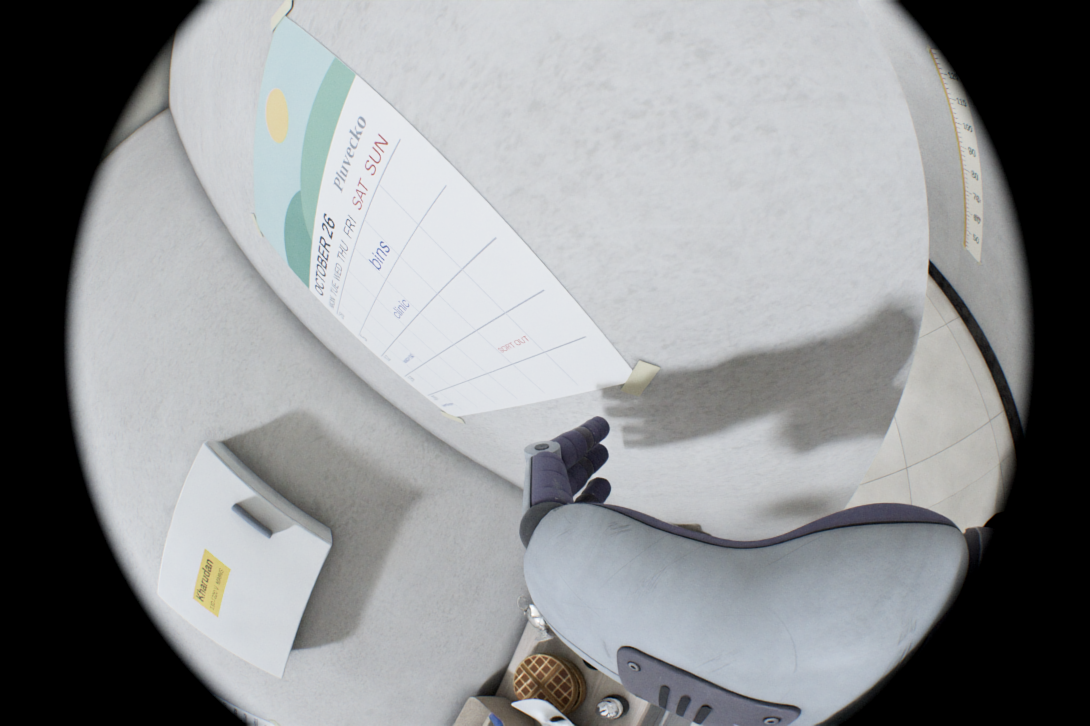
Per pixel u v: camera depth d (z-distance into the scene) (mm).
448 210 146
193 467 132
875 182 51
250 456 257
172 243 161
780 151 71
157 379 128
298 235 208
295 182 156
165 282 154
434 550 435
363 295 242
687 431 230
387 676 213
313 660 138
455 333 232
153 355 125
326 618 220
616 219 123
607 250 137
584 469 146
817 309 108
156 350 133
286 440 318
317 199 165
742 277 118
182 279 191
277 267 283
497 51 76
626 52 67
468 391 307
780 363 143
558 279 160
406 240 172
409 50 77
